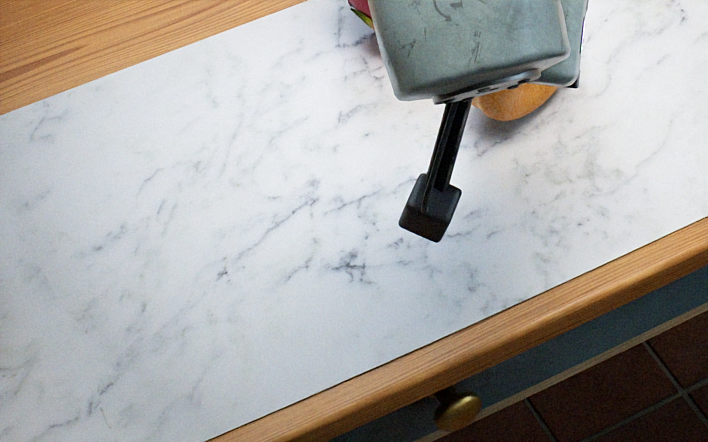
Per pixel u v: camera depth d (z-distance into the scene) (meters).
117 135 1.030
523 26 0.684
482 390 1.004
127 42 1.097
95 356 0.900
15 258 0.954
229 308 0.925
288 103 1.049
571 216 0.972
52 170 1.008
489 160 1.008
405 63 0.691
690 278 1.046
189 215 0.979
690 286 1.053
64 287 0.938
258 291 0.934
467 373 0.909
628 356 1.777
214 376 0.889
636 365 1.768
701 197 0.981
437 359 0.898
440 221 0.794
